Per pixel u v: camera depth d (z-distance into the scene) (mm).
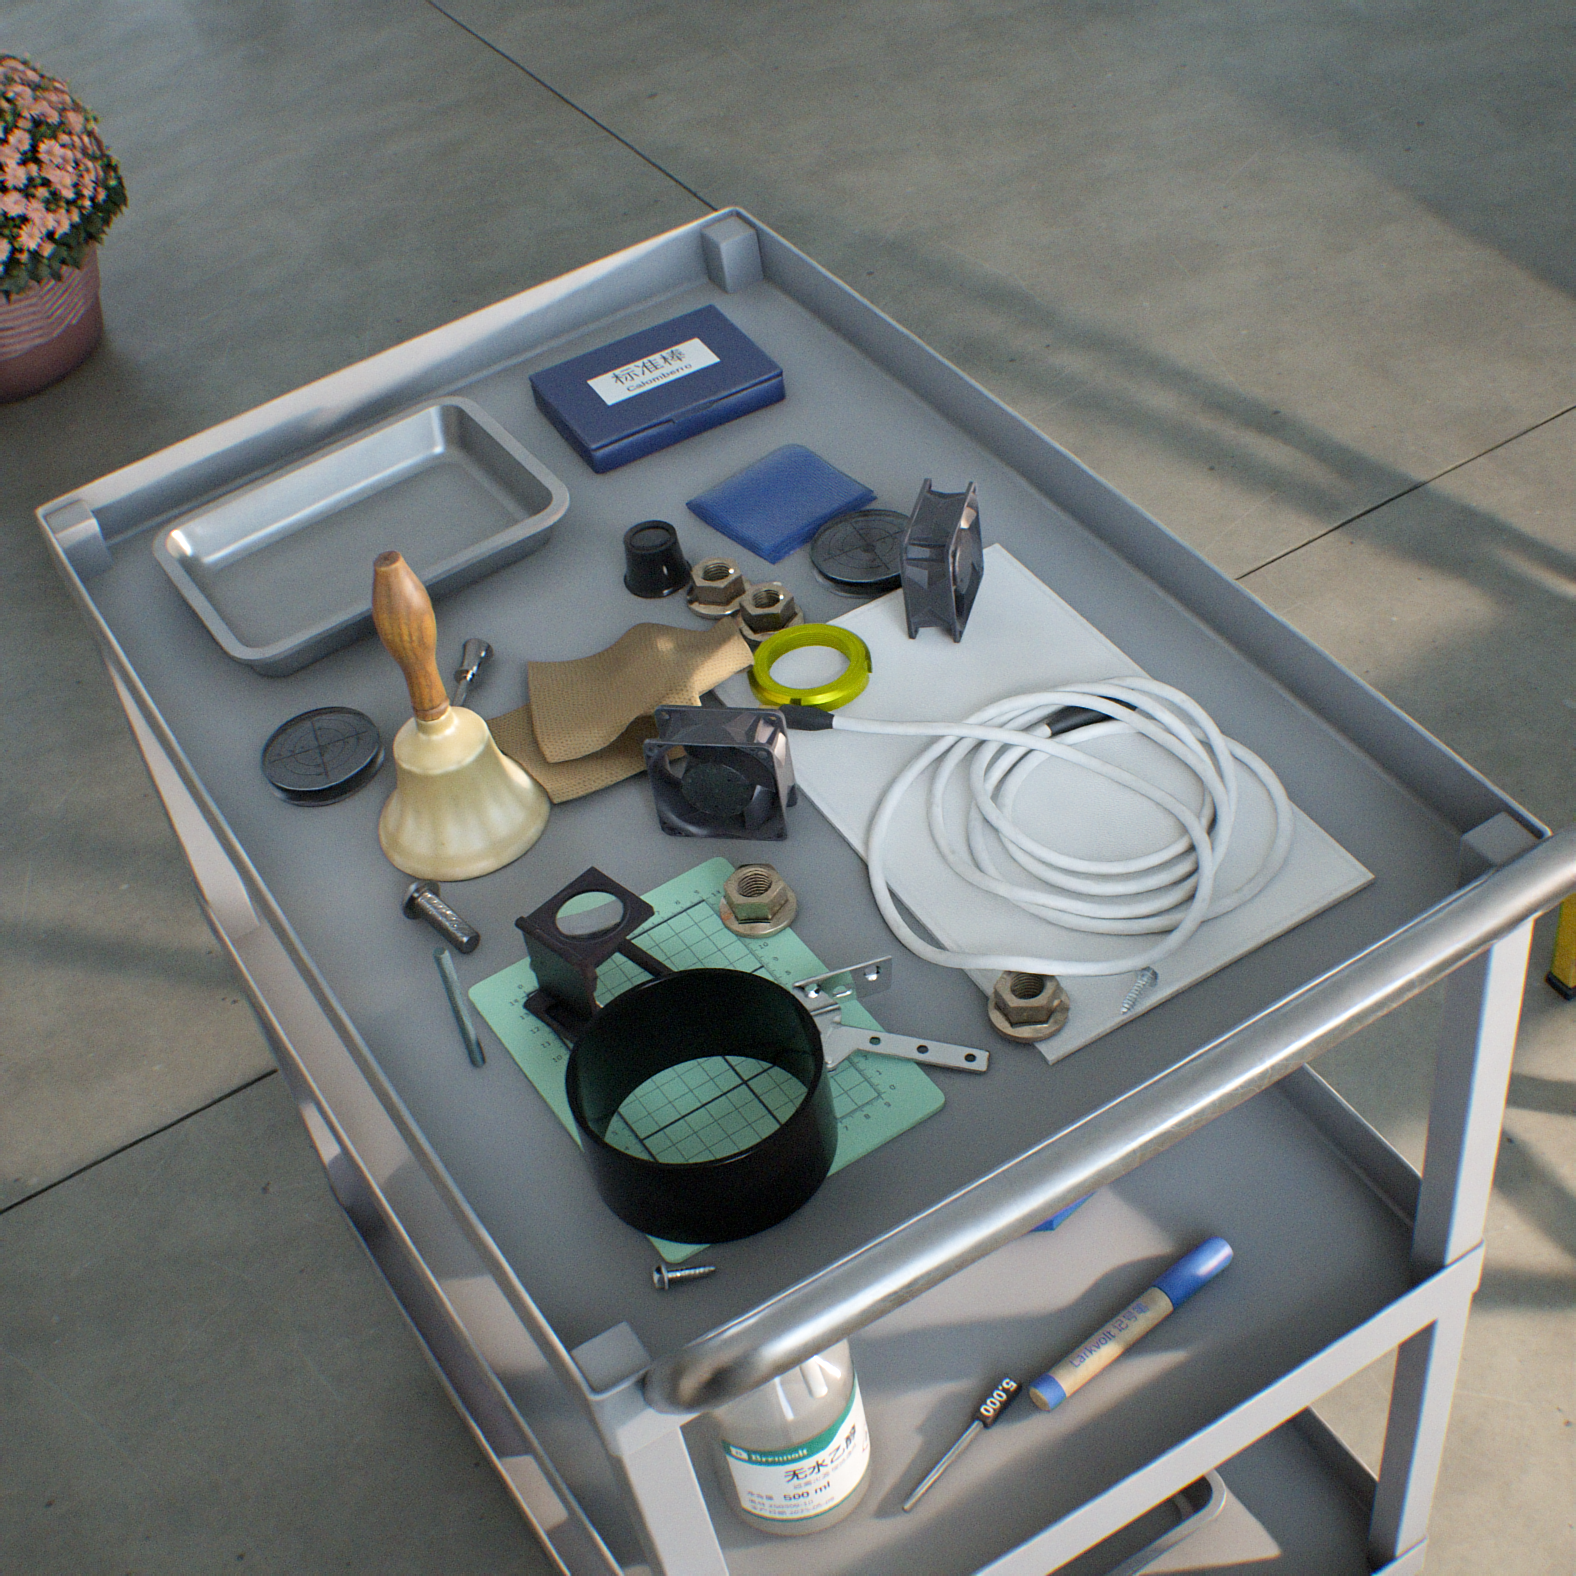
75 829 2281
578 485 1283
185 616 1244
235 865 1088
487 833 1073
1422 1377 1245
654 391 1302
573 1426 1204
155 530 1305
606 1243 920
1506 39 3124
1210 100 3064
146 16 3735
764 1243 912
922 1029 980
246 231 3117
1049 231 2859
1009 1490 1149
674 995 951
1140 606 1156
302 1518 1699
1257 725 1086
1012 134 3048
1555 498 2381
